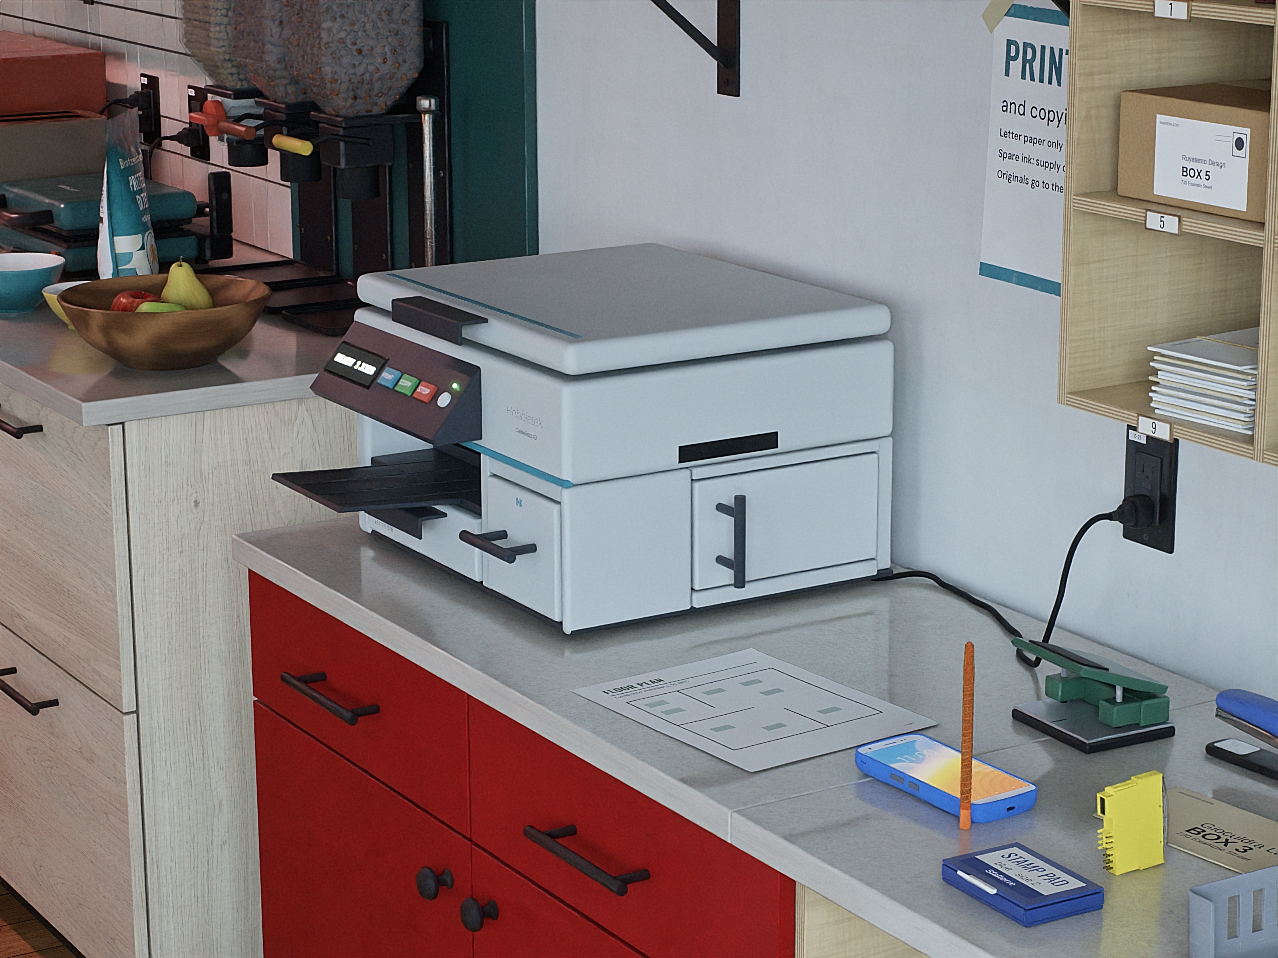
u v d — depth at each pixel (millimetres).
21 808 3966
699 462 2885
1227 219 2208
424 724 2911
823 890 2291
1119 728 2555
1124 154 2310
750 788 2449
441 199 3897
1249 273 2456
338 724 3094
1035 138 2849
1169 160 2265
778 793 2437
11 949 4099
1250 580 2671
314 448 3627
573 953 2701
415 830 2963
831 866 2280
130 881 3626
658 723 2610
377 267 4093
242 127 3928
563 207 3673
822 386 2944
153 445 3510
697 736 2573
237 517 3590
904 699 2675
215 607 3601
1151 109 2276
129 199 3956
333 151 3832
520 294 3033
